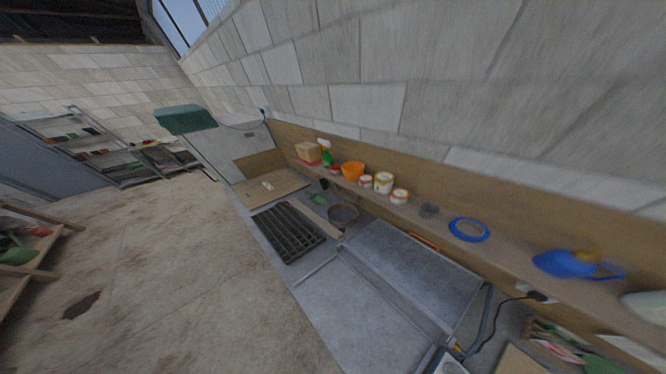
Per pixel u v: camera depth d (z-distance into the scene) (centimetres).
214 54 144.2
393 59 48.4
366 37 49.8
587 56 27.7
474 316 66.5
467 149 49.7
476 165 50.5
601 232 38.4
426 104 49.6
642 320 35.1
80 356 121.2
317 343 117.9
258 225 109.7
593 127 31.6
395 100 55.6
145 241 207.8
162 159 355.6
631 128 28.9
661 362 45.2
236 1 80.8
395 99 55.4
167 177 338.4
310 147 100.6
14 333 136.0
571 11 26.3
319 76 73.2
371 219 113.3
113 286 162.8
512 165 44.2
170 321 135.2
